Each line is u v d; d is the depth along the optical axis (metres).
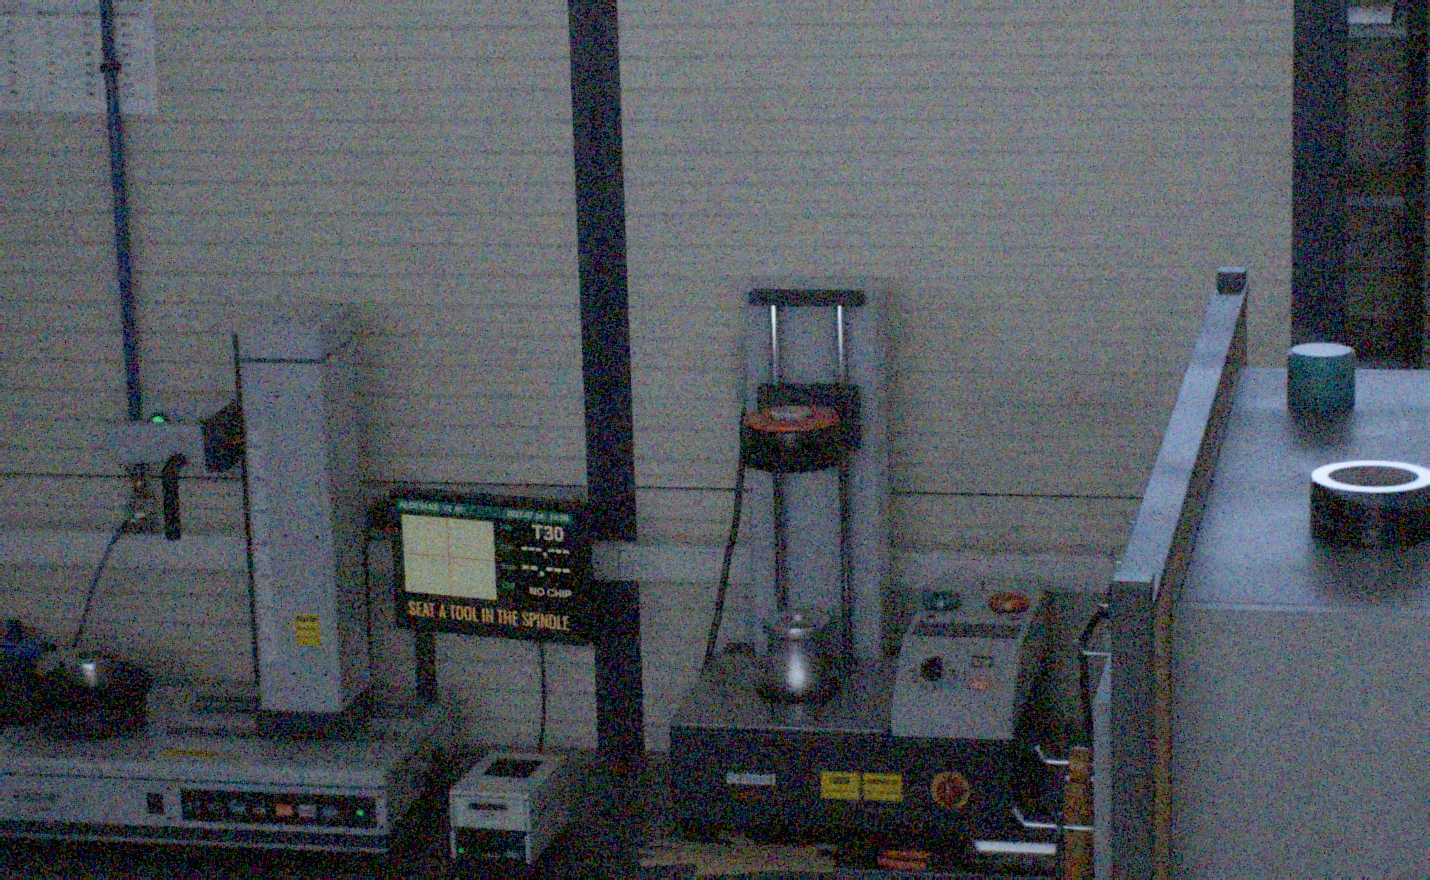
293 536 5.326
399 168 5.714
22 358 5.929
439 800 5.579
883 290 5.337
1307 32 5.366
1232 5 5.379
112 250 5.849
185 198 5.802
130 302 5.839
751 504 5.373
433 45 5.654
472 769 5.301
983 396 5.605
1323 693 2.765
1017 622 5.206
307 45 5.697
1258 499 3.087
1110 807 2.697
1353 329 7.985
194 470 5.913
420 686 5.567
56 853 5.401
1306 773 2.783
